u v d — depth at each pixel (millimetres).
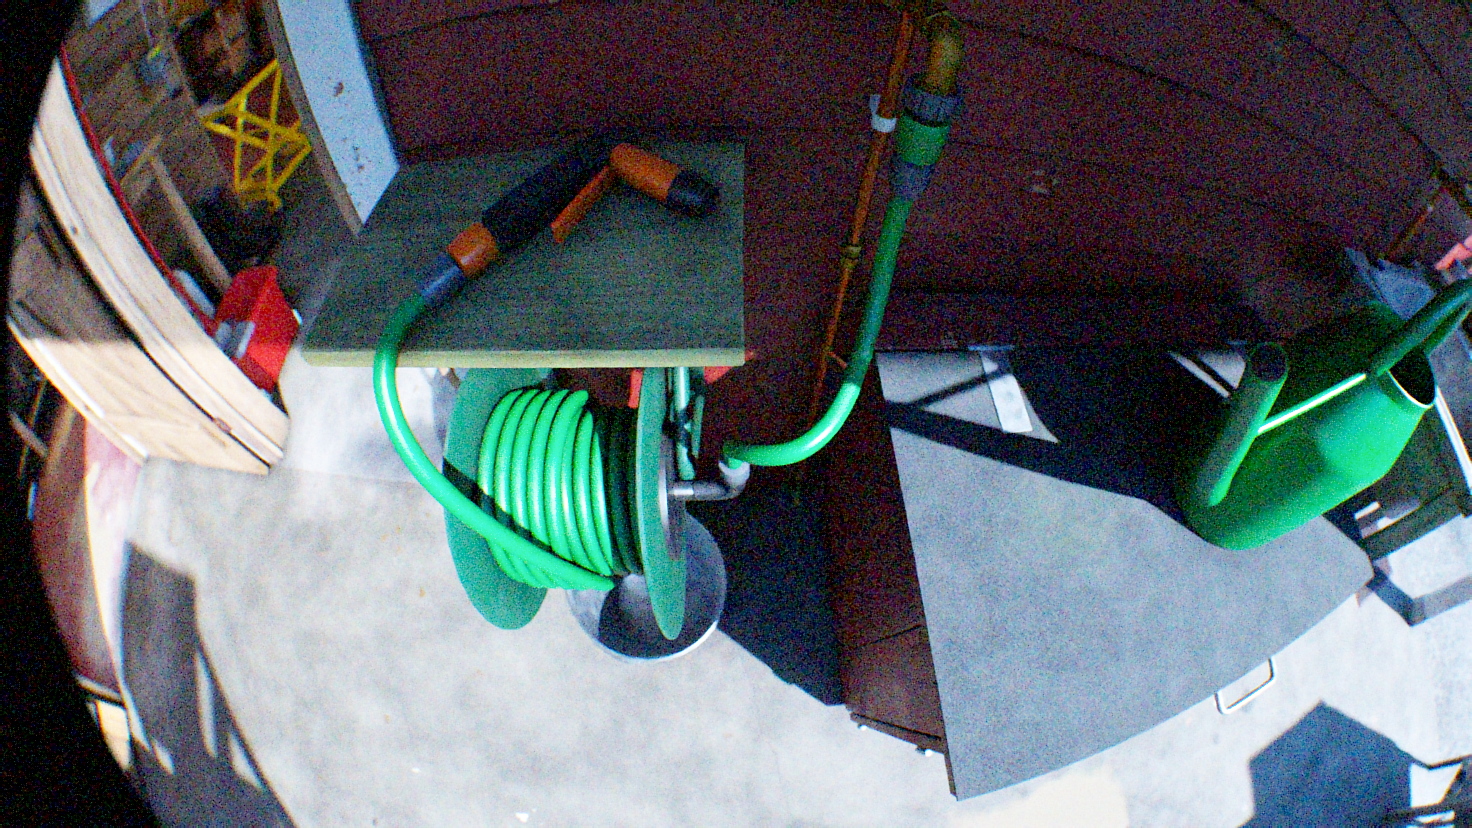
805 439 380
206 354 572
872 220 558
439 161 374
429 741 628
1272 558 488
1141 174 539
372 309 275
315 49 238
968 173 526
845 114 447
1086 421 569
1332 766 761
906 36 339
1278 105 452
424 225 328
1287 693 942
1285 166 540
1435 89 389
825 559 1054
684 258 349
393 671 689
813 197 524
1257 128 490
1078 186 555
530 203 318
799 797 765
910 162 326
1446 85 379
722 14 358
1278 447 384
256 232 1220
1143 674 397
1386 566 1219
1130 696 383
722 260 354
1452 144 473
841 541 882
